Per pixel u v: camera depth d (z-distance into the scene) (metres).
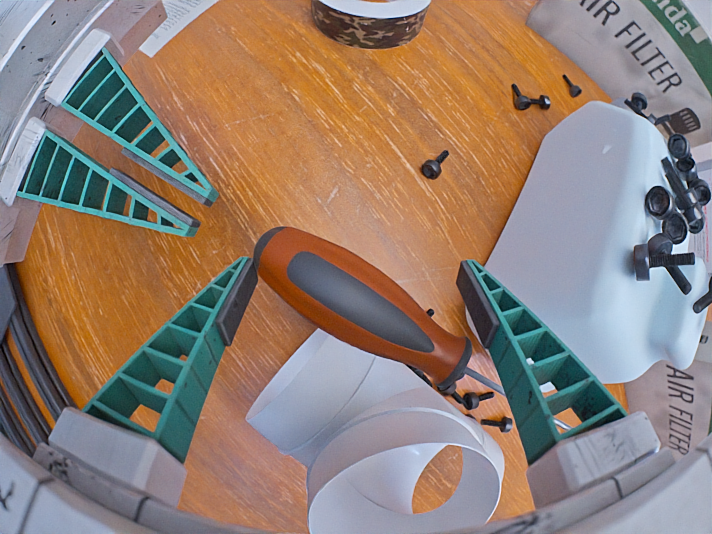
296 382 0.139
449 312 0.243
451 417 0.135
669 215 0.083
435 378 0.084
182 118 0.230
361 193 0.239
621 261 0.098
